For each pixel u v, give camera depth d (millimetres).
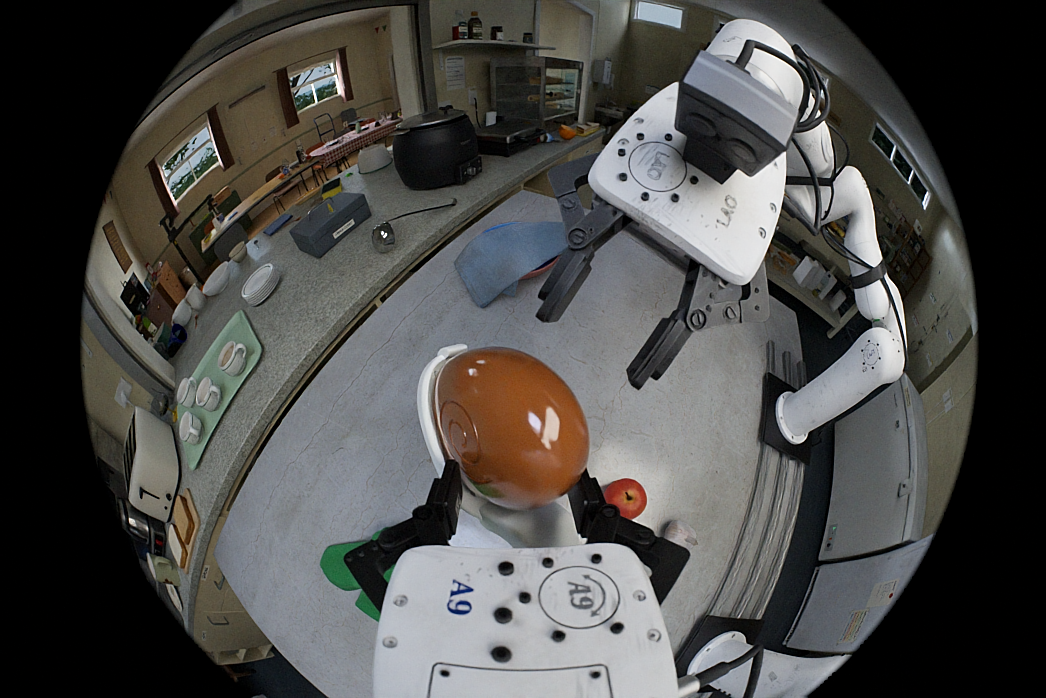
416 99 891
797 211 97
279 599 201
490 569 78
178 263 1752
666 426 449
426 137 700
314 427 424
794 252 2519
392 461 406
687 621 241
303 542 294
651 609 57
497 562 82
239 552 226
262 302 589
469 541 343
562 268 140
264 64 1202
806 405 345
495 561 83
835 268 1683
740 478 382
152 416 213
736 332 573
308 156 2154
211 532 224
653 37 1916
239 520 272
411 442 427
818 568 605
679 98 62
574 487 148
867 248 189
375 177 1023
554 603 63
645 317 587
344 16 1429
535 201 858
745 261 101
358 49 2586
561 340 549
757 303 113
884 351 163
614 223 127
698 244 108
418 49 672
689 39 1669
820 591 433
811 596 472
